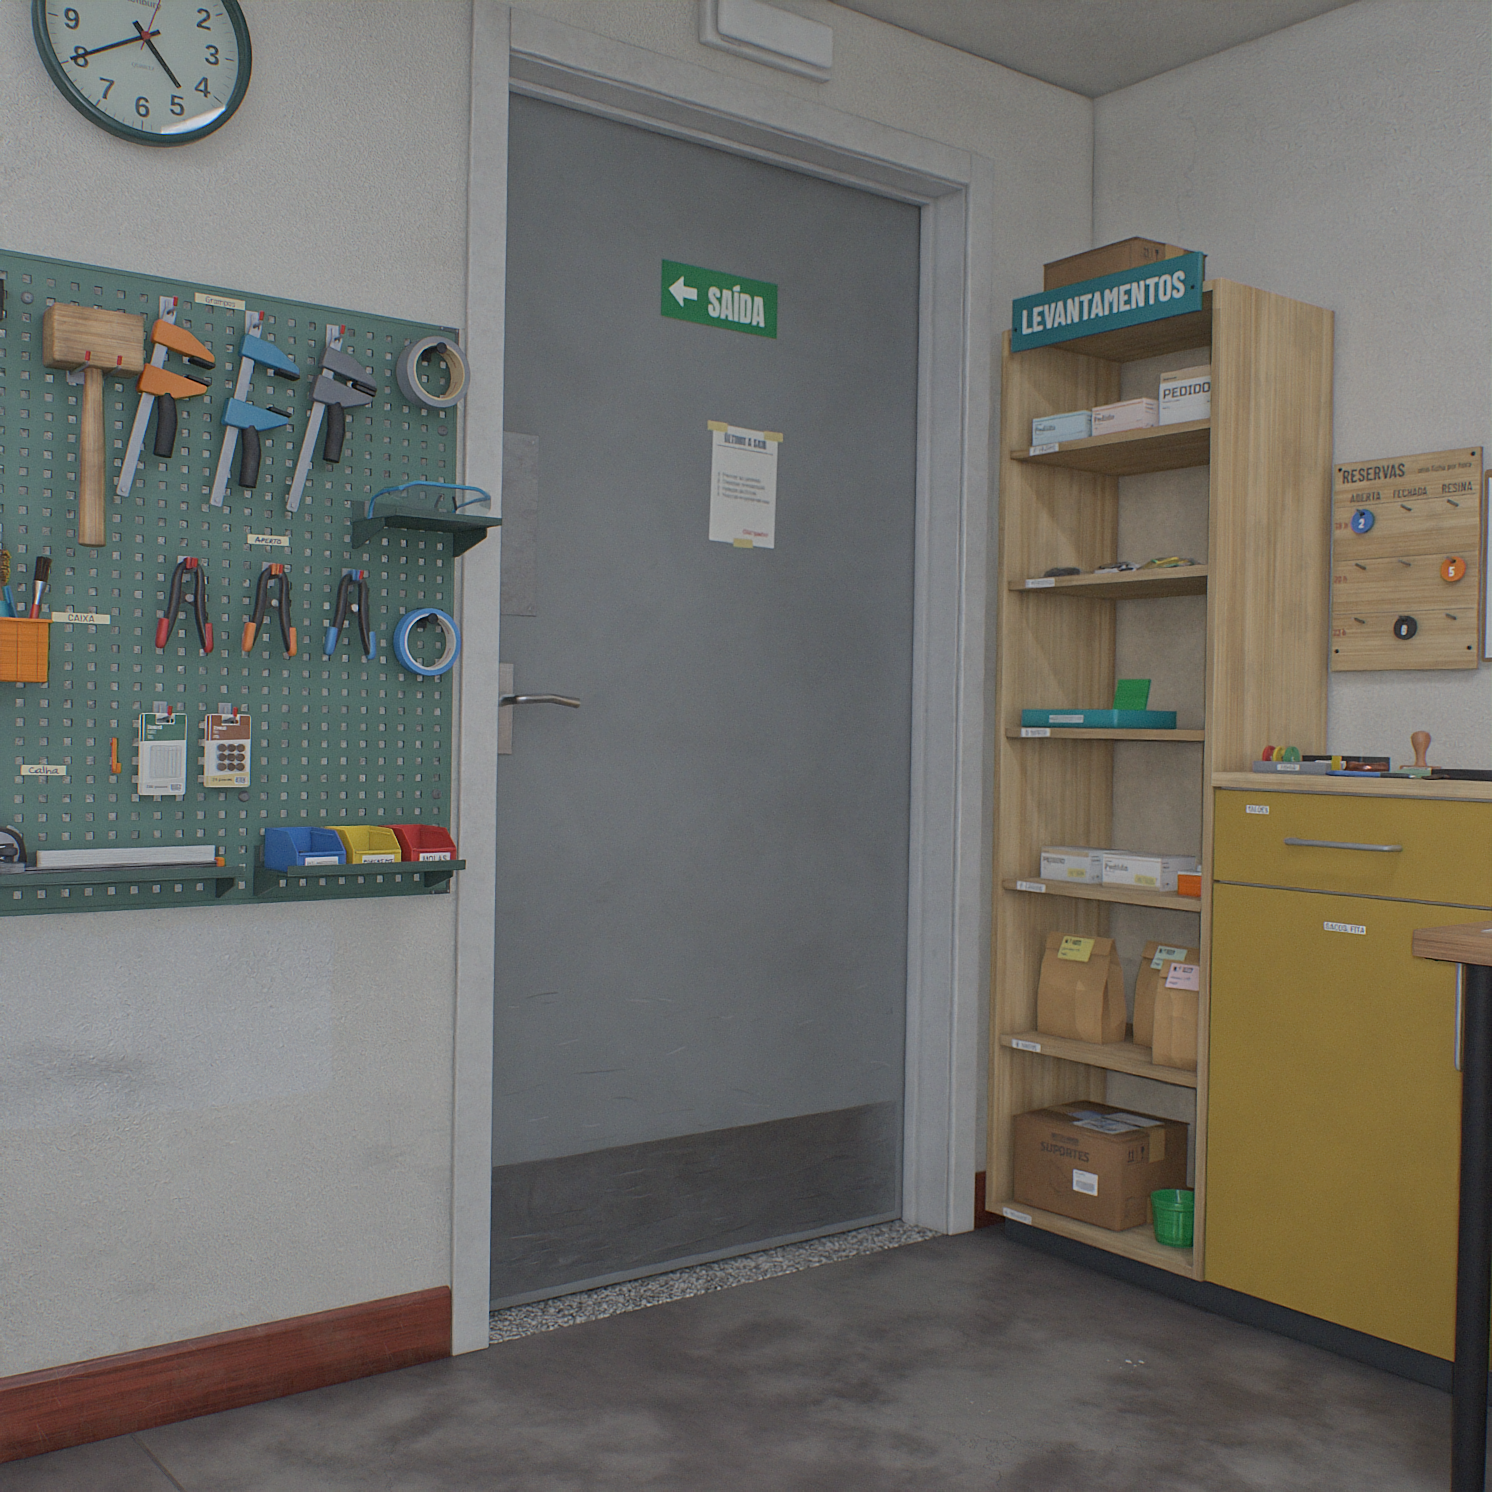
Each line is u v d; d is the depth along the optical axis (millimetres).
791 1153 3096
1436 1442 2278
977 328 3185
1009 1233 3167
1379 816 2513
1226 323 2758
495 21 2536
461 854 2529
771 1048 3063
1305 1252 2608
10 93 2124
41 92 2147
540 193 2730
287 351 2336
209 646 2240
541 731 2751
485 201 2532
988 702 3242
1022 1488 2124
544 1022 2765
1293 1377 2506
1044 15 3010
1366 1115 2526
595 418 2804
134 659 2214
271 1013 2363
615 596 2835
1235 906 2720
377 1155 2467
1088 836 3297
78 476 2165
